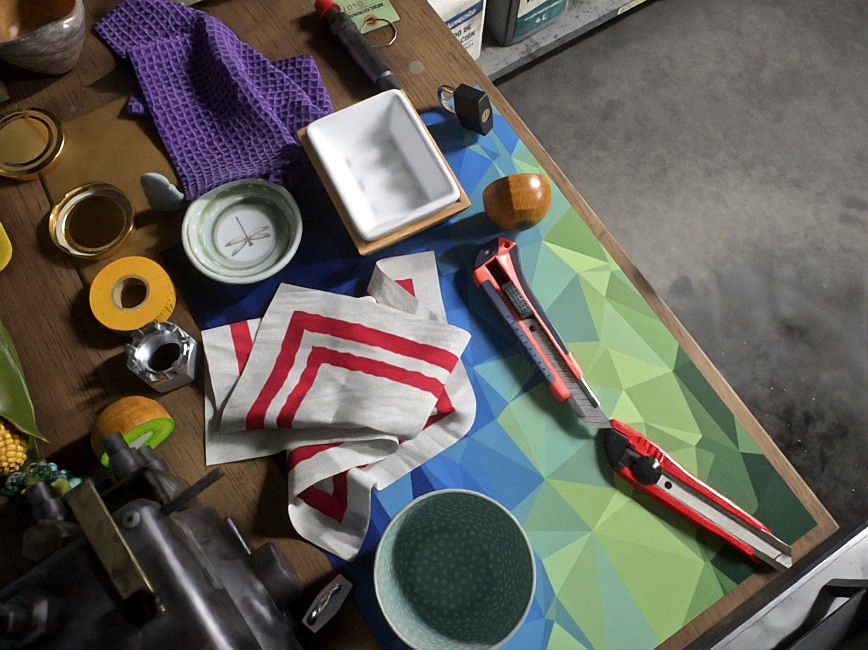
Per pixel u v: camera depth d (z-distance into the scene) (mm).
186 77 631
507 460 534
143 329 538
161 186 554
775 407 1455
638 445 530
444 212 559
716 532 511
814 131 1675
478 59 1599
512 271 568
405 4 672
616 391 553
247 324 553
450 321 569
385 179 581
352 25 639
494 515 467
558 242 593
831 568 1351
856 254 1573
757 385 1470
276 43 654
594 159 1636
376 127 592
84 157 610
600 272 585
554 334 552
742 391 1465
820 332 1511
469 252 589
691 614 501
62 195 598
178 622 336
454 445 537
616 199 1604
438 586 499
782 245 1576
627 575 509
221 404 540
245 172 579
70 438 533
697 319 1514
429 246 590
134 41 646
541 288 580
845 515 1388
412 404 512
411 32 661
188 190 584
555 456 535
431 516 496
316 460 505
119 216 592
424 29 663
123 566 340
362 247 547
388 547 462
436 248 589
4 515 513
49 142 603
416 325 544
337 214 597
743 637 1308
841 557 1358
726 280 1545
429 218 557
